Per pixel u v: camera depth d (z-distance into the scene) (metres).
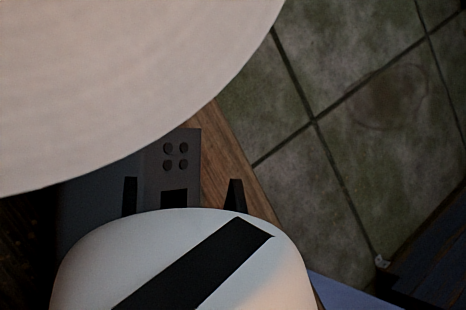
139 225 0.125
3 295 0.264
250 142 1.366
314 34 1.490
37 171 0.062
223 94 1.313
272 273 0.123
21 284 0.269
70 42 0.064
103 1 0.066
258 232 0.130
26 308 0.271
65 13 0.064
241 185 0.163
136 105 0.069
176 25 0.073
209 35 0.076
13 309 0.267
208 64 0.076
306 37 1.473
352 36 1.583
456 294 1.407
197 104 0.075
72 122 0.064
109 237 0.123
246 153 1.360
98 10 0.066
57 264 0.232
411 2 1.746
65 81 0.064
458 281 1.449
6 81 0.060
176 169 0.274
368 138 1.636
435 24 1.828
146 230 0.123
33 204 0.271
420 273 1.552
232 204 0.159
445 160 1.883
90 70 0.066
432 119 1.831
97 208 0.241
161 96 0.072
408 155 1.756
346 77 1.572
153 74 0.071
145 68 0.070
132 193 0.150
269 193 1.407
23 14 0.061
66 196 0.232
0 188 0.060
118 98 0.068
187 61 0.074
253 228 0.131
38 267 0.274
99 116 0.066
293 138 1.456
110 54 0.067
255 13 0.081
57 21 0.063
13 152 0.061
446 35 1.868
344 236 1.583
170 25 0.072
